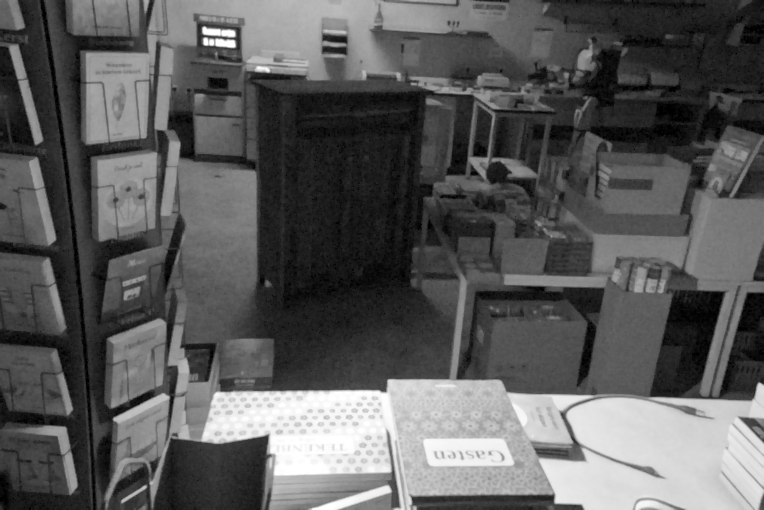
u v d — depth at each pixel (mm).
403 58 7152
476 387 1056
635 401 1366
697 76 7572
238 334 3527
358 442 1072
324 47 7025
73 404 1494
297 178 3611
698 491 1138
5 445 1492
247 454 686
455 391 1040
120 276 1407
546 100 6747
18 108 1237
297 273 3811
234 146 6785
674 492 1129
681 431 1287
